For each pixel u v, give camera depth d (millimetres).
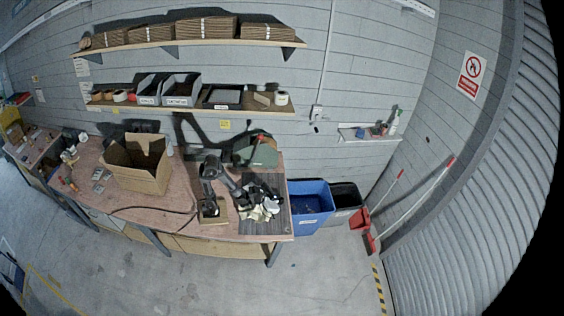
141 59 1138
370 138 1288
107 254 1149
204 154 1342
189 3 974
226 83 1235
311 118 1320
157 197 1048
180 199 1063
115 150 1071
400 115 1352
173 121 1390
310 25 1040
